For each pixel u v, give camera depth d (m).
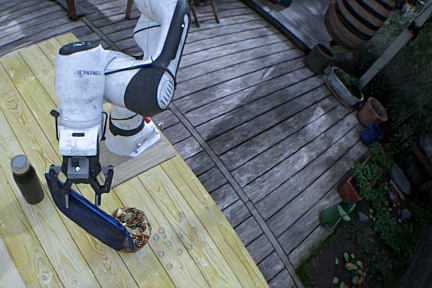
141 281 0.901
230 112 2.252
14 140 1.066
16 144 1.060
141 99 0.434
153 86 0.419
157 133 1.073
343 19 1.986
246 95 2.339
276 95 2.372
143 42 0.652
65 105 0.453
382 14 1.584
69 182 0.581
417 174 2.007
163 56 0.419
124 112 0.831
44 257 0.920
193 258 0.928
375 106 2.118
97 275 0.905
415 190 2.088
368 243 1.774
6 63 1.217
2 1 2.826
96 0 2.812
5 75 1.188
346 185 1.910
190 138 2.138
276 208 1.962
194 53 2.505
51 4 2.772
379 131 2.106
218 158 2.099
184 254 0.932
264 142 2.163
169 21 0.417
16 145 1.058
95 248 0.933
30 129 1.083
